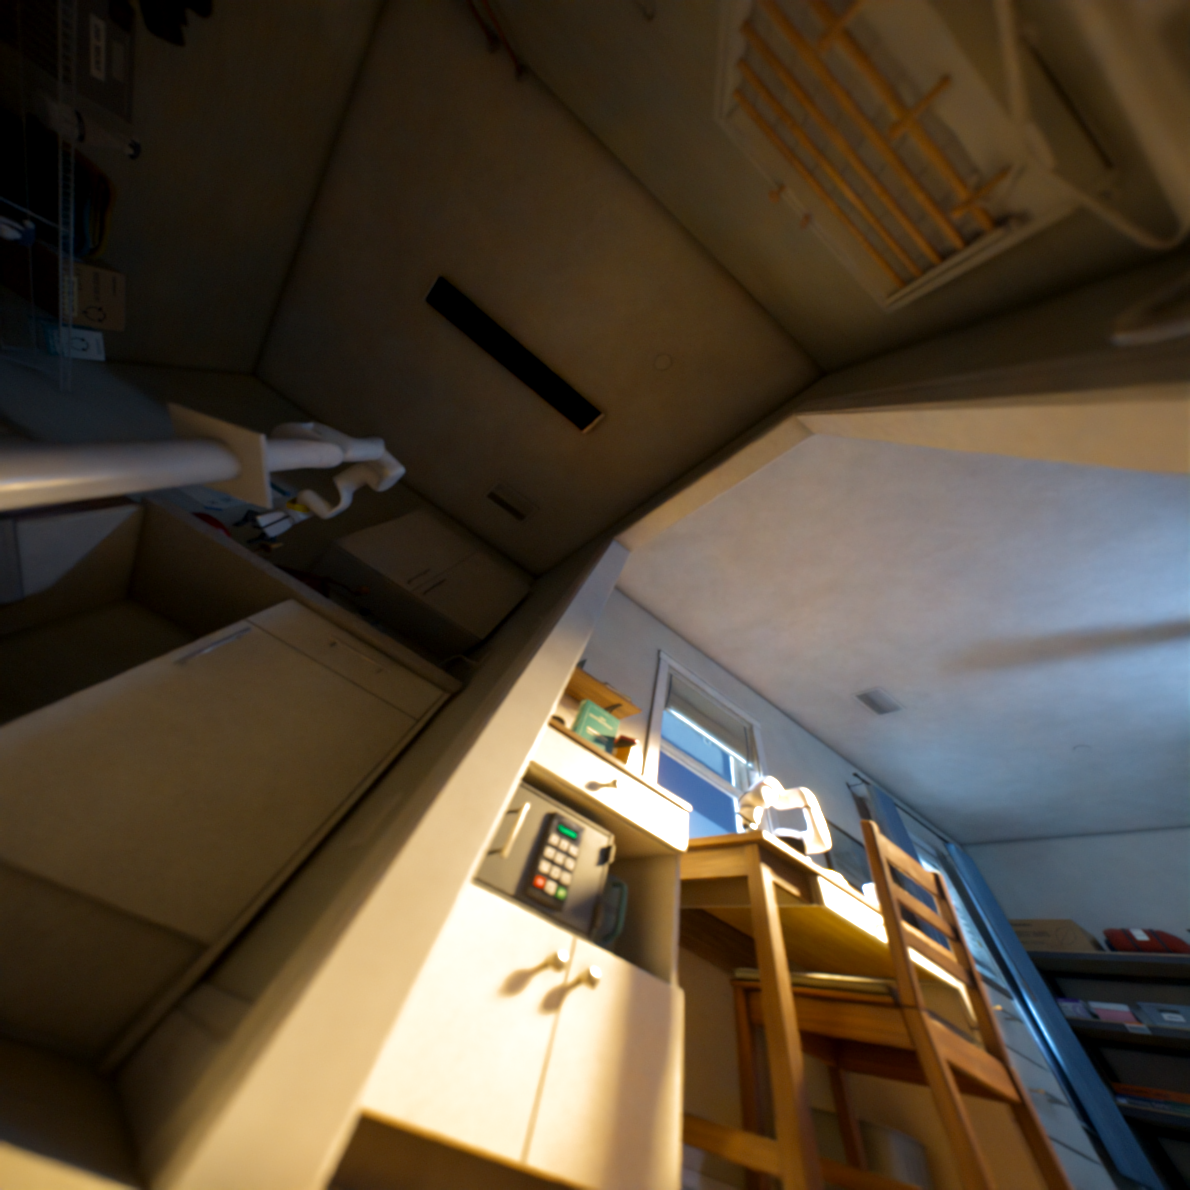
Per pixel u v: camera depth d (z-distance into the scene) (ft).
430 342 7.443
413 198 6.248
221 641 2.990
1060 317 1.989
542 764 3.157
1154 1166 7.075
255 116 5.256
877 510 7.360
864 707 10.198
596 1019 2.213
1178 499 6.245
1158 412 1.098
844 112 2.337
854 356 5.053
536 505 8.955
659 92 3.547
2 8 3.416
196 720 2.692
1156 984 8.611
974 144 1.815
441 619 6.043
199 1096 1.205
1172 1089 7.641
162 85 4.530
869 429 3.157
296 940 1.747
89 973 1.943
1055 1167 2.409
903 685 9.519
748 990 3.167
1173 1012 8.243
